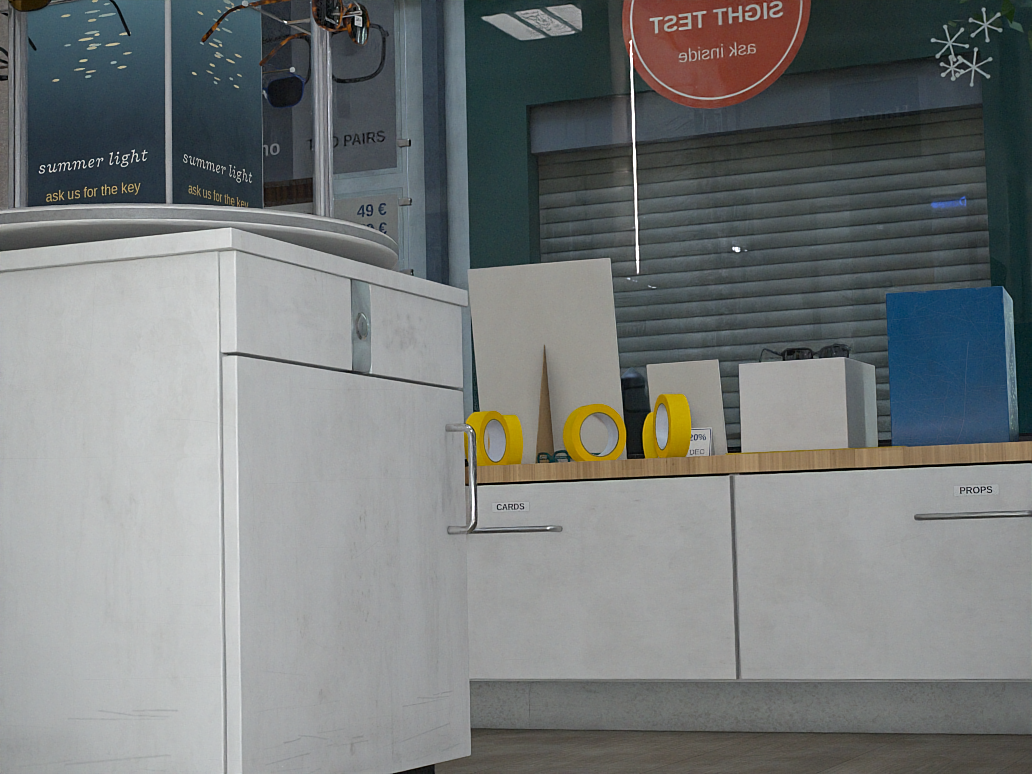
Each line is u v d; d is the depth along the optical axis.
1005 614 3.094
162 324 1.961
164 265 1.965
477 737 3.326
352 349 2.145
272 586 1.964
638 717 3.387
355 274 2.155
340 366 2.118
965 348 3.411
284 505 1.995
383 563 2.183
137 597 1.951
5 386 2.033
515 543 3.436
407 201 4.168
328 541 2.073
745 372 3.629
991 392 3.391
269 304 1.990
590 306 3.890
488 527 3.420
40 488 2.007
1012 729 3.136
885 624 3.169
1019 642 3.082
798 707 3.277
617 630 3.350
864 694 3.234
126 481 1.966
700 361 3.821
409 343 2.272
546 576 3.409
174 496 1.942
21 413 2.023
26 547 2.009
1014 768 2.650
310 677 2.022
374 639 2.153
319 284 2.086
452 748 2.314
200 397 1.938
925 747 2.967
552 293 3.915
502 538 3.447
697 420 3.837
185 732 1.918
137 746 1.939
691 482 3.316
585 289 3.890
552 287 3.914
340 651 2.083
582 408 3.571
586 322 3.896
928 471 3.158
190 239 1.943
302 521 2.026
